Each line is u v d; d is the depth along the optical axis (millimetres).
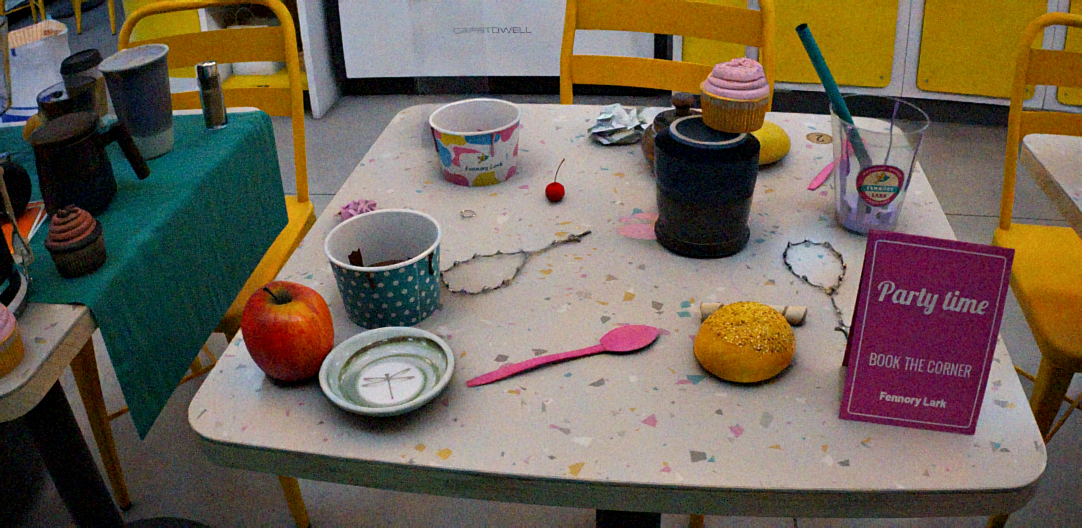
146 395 823
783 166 908
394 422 590
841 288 707
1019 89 1281
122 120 963
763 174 892
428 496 1534
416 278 665
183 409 1746
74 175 837
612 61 1533
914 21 2716
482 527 1467
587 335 668
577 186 882
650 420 583
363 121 3066
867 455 539
